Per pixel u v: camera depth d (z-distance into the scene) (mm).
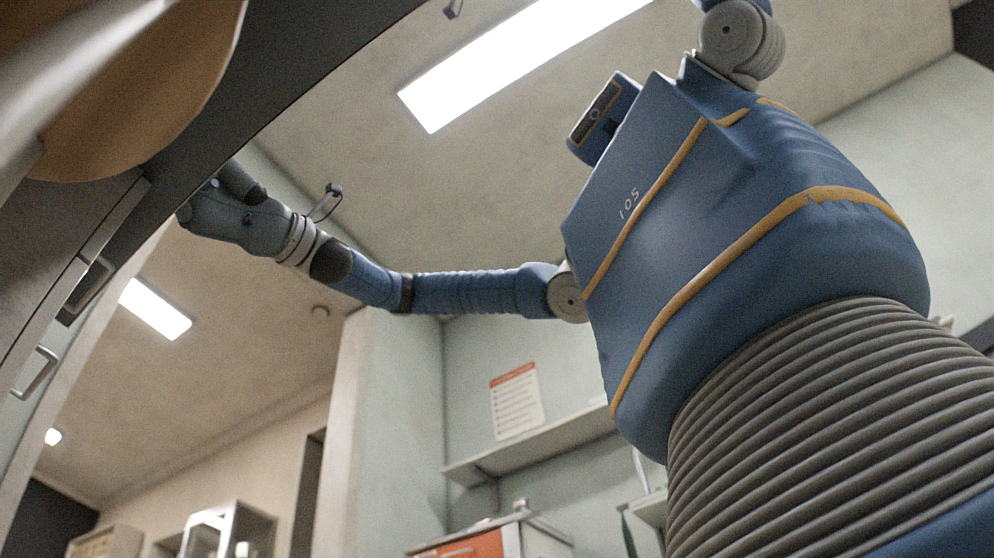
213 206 698
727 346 465
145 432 4128
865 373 339
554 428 2199
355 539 1851
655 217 667
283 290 3176
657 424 548
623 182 790
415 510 2273
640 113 788
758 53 680
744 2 673
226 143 549
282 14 463
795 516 298
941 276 1768
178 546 3503
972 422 258
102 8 125
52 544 4317
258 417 4046
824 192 450
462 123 2562
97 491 4912
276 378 3750
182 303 3152
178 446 4309
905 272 437
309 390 3853
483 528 1723
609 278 760
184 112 268
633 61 2408
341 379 2453
